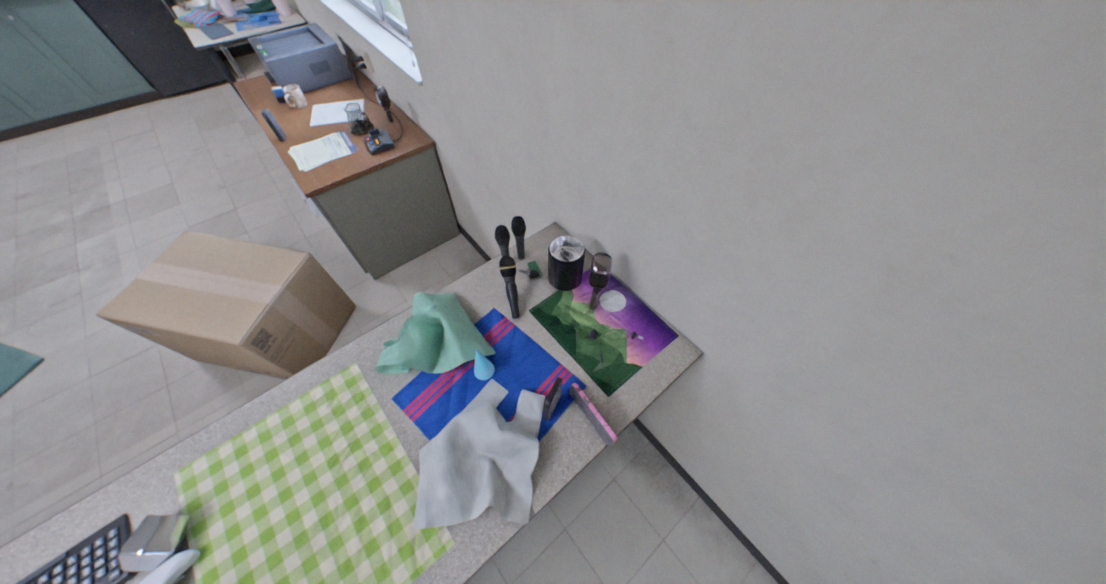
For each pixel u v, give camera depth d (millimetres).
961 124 402
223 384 1861
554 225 1280
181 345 1663
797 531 1131
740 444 1121
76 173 2766
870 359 635
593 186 1005
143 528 690
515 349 1003
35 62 2787
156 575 678
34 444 1681
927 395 590
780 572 1387
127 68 3094
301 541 746
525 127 1120
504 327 1041
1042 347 448
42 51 2770
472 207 1991
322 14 2306
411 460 838
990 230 429
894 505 768
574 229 1221
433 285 2244
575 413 908
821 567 1133
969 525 656
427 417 893
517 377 957
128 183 2714
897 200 484
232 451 840
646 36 642
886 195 490
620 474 1664
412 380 946
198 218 2524
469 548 746
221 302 1547
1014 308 449
